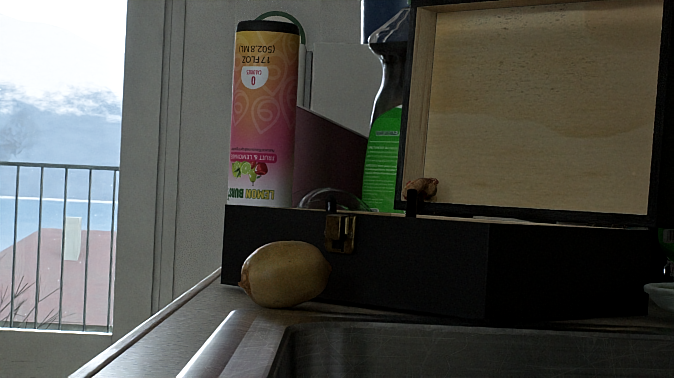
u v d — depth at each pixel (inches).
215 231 182.89
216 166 182.80
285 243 33.65
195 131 182.75
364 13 105.03
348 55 98.84
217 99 182.70
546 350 30.85
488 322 31.82
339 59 98.84
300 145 48.95
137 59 181.55
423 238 33.66
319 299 37.19
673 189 37.59
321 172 49.35
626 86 39.26
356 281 35.29
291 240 34.05
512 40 42.47
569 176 40.47
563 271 34.23
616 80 39.53
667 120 37.25
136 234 181.81
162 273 182.49
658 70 37.38
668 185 37.41
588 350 30.85
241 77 43.20
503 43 42.72
